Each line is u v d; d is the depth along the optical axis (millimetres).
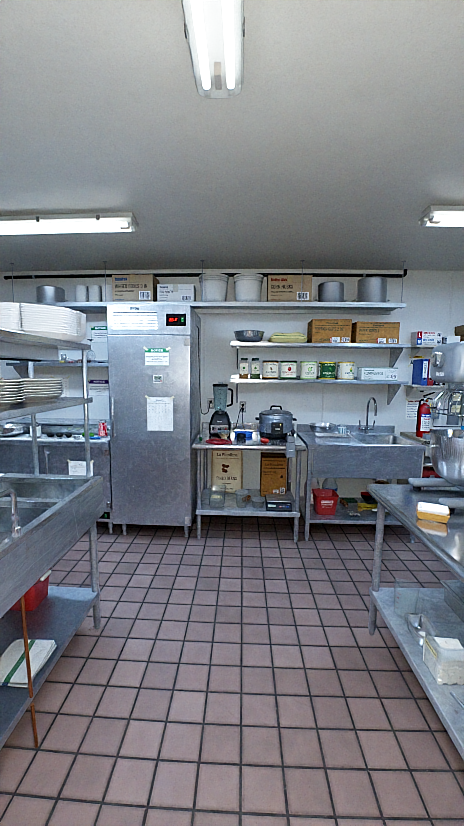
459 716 1220
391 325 3274
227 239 2743
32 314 1550
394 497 1747
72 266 3464
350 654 1873
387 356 3574
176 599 2337
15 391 1372
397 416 3641
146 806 1178
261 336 3382
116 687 1657
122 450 3050
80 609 1863
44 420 3568
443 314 3500
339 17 975
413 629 1577
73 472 3133
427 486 1861
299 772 1292
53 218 2261
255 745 1394
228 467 3562
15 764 1295
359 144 1558
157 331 2922
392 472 3054
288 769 1303
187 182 1908
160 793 1218
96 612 2028
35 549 1342
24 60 1121
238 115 1391
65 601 1926
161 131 1490
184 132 1497
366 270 3481
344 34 1028
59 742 1388
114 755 1346
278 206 2179
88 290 3517
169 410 2989
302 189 1968
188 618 2156
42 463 3137
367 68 1149
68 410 3788
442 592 1956
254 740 1415
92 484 1862
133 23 1001
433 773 1277
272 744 1398
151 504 3096
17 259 3232
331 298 3286
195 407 3305
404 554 2942
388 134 1483
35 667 1444
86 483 1857
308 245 2848
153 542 3128
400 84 1211
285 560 2847
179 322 2905
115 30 1022
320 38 1044
